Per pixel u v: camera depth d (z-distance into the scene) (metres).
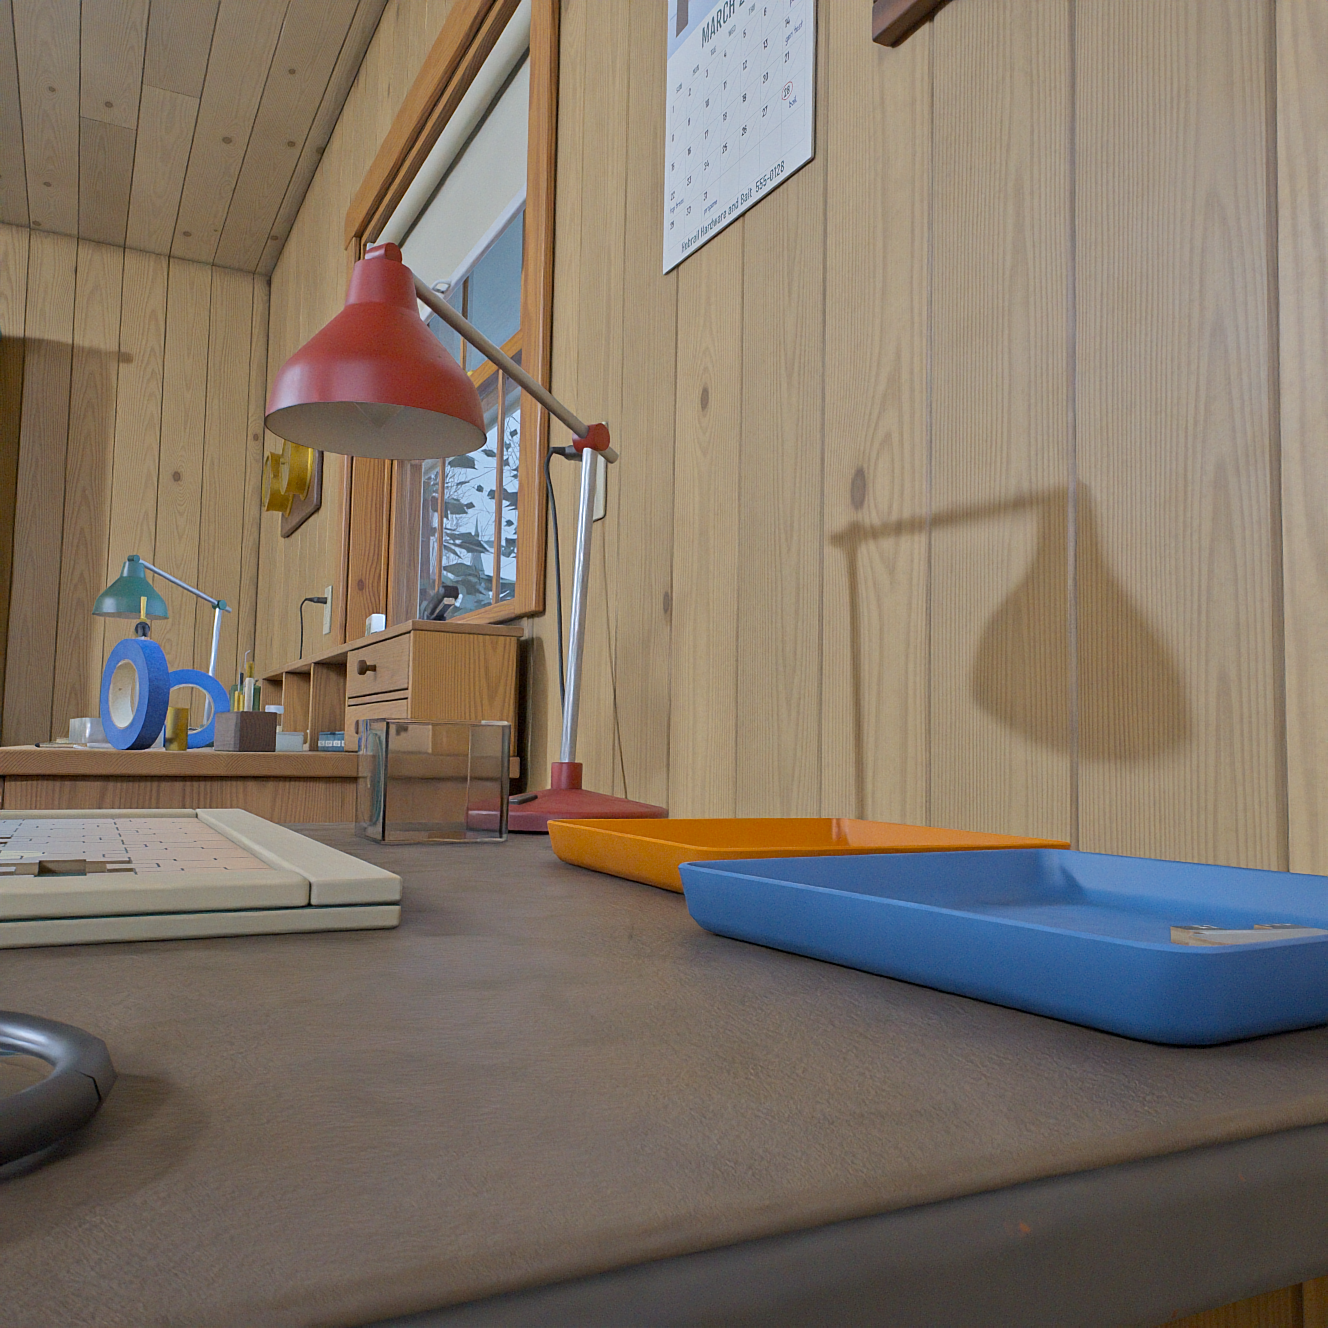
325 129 3.104
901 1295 0.153
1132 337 0.686
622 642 1.304
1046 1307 0.165
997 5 0.807
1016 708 0.753
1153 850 0.654
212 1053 0.221
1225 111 0.639
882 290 0.906
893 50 0.911
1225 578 0.622
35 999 0.265
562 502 1.490
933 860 0.447
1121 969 0.240
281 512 3.467
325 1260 0.133
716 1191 0.156
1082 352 0.720
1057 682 0.723
